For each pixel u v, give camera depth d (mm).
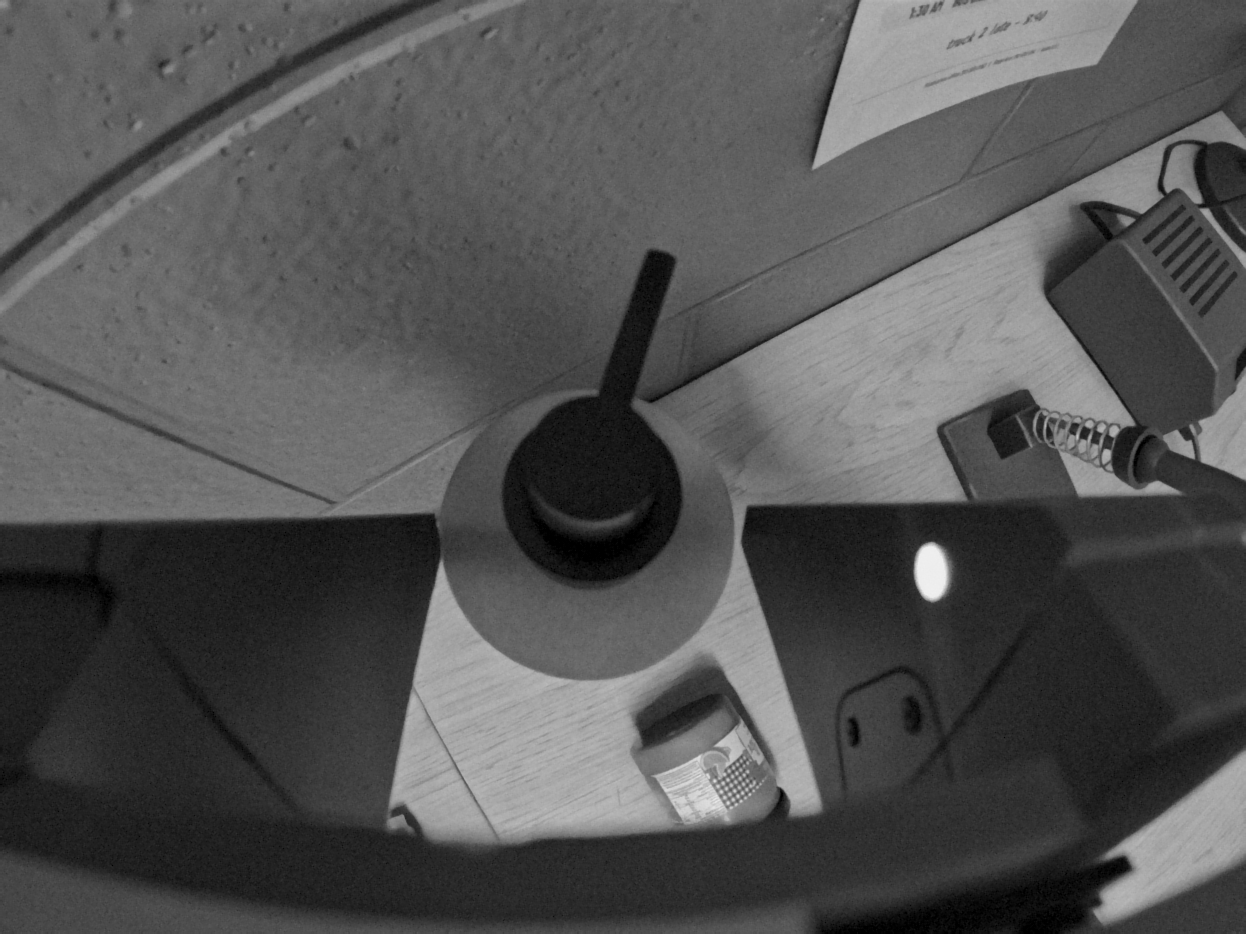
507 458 126
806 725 91
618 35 121
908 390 401
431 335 199
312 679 61
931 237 393
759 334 396
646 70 136
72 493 148
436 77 108
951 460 385
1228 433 391
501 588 119
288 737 53
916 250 404
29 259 84
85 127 72
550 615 117
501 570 119
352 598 75
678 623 125
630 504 80
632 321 93
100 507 163
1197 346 306
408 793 343
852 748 73
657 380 373
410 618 102
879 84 181
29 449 122
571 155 154
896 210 312
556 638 119
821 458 390
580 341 267
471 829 337
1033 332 412
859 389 401
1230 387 316
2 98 59
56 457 131
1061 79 244
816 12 139
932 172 285
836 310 415
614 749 350
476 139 131
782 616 105
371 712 78
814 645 89
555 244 190
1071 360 406
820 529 87
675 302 281
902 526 63
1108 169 455
